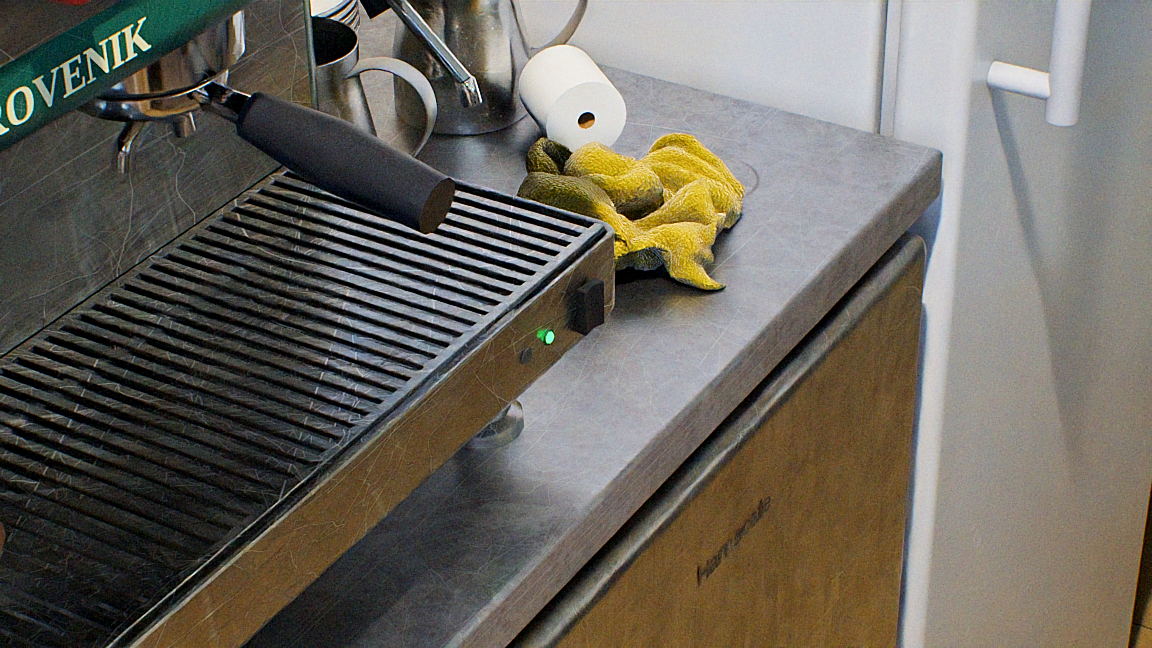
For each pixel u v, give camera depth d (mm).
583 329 1194
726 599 1383
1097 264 1897
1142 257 2017
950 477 1707
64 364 1103
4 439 1051
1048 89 1518
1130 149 1890
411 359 1102
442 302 1223
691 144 1465
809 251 1413
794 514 1444
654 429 1258
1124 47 1796
